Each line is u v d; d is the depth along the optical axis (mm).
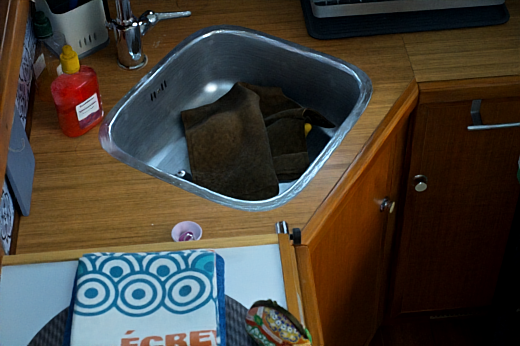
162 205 1672
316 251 1743
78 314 1319
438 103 1931
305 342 1273
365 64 1929
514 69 1903
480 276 2358
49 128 1822
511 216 2204
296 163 1922
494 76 1892
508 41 1967
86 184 1714
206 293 1339
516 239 1894
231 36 2024
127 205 1674
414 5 1955
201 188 1693
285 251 1444
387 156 1938
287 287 1396
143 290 1357
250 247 1459
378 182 1948
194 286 1350
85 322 1310
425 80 1888
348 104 1956
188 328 1299
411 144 2021
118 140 1851
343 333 2144
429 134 1994
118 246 1462
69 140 1797
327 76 1959
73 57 1705
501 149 2043
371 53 1953
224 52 2052
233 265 1436
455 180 2101
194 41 1999
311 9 2060
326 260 1820
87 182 1717
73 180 1722
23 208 1637
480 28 2001
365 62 1933
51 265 1446
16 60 1445
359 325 2254
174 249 1454
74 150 1777
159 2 2102
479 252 2290
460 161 2059
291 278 1407
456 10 2039
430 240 2243
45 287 1417
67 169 1742
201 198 1681
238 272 1426
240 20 2046
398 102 1841
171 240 1614
